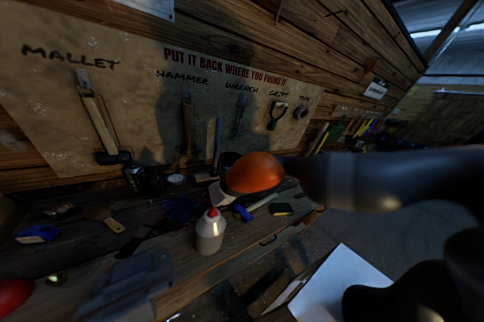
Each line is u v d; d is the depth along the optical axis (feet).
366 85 4.441
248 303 3.053
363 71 3.914
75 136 1.682
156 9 1.450
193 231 1.816
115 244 1.550
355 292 1.683
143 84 1.710
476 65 11.539
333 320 1.532
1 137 1.441
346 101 4.411
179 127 2.237
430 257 4.729
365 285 1.858
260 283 3.407
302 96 3.214
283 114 3.073
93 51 1.378
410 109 14.839
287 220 2.201
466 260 0.716
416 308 1.193
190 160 2.720
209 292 3.125
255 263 3.792
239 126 2.683
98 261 1.391
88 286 1.223
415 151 0.749
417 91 14.250
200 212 2.102
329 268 2.015
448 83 12.740
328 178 0.747
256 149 3.519
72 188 2.042
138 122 1.918
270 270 3.691
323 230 5.115
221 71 2.057
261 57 2.281
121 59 1.500
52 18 1.173
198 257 1.551
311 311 1.573
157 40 1.588
